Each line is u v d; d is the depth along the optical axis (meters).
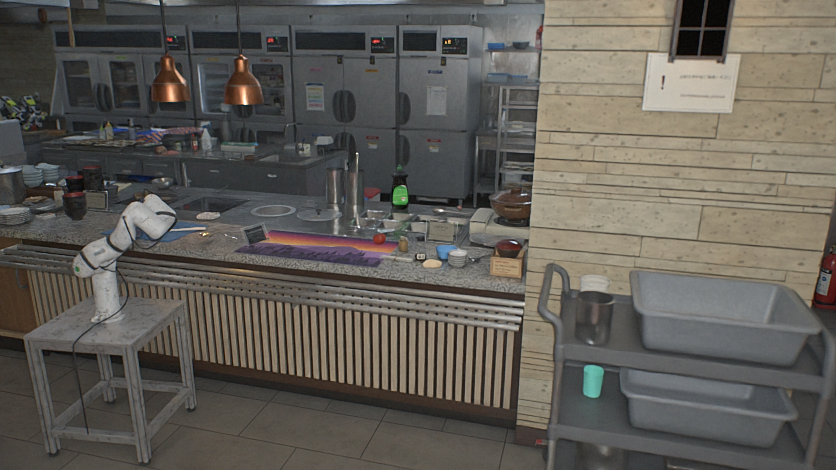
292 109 6.933
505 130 5.328
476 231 3.207
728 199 2.253
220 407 3.050
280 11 7.517
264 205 3.799
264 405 3.070
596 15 2.195
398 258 2.837
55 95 8.052
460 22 6.988
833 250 4.240
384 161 6.813
